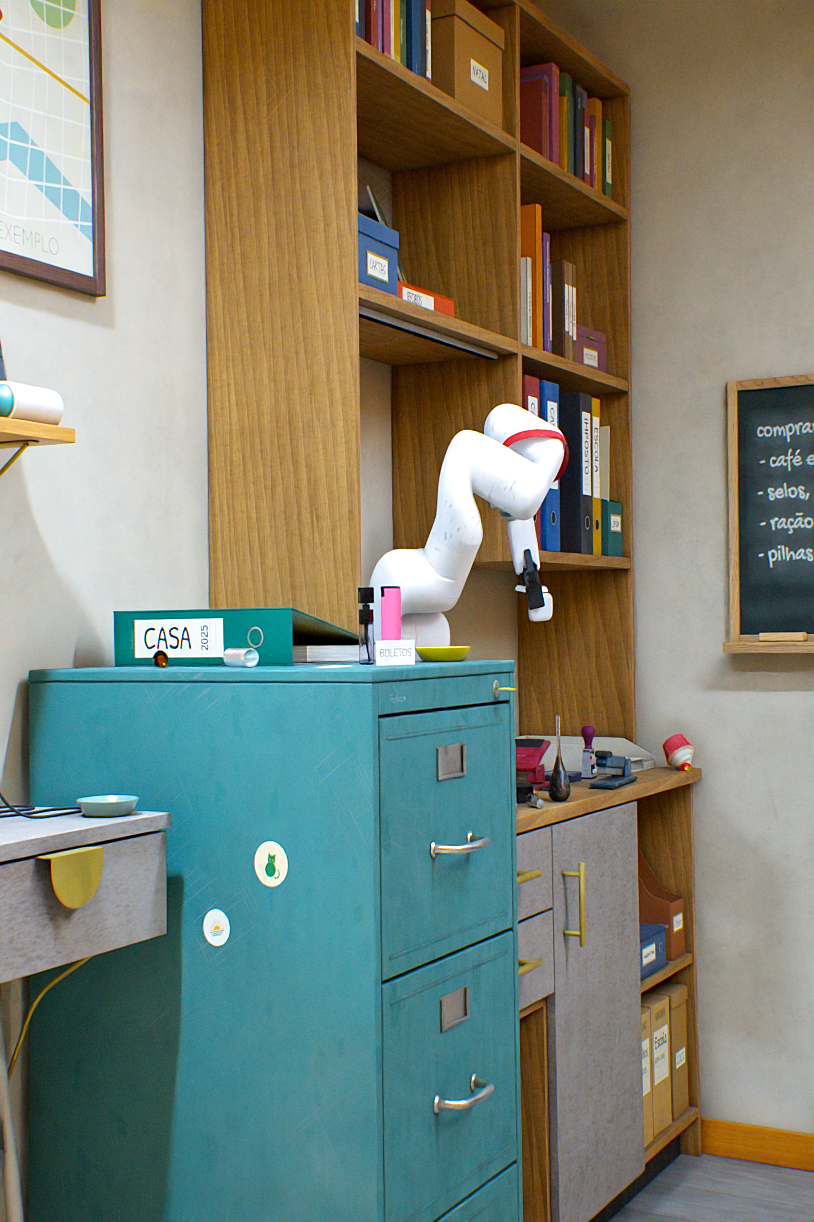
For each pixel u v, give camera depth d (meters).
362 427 3.351
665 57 3.914
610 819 3.306
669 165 3.907
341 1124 2.152
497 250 3.349
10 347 2.408
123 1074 2.319
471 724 2.403
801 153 3.762
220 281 2.840
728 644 3.754
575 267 3.692
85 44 2.560
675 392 3.894
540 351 3.429
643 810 3.884
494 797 2.471
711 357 3.854
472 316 3.375
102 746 2.342
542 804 3.024
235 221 2.826
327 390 2.737
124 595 2.637
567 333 3.649
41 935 2.000
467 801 2.387
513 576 4.024
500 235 3.346
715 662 3.845
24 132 2.429
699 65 3.875
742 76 3.827
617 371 3.921
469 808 2.392
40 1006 2.390
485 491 2.707
